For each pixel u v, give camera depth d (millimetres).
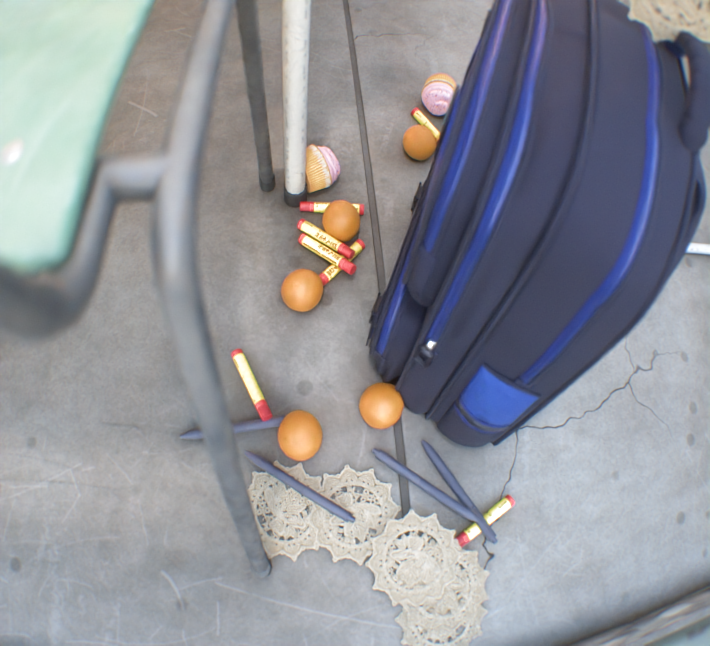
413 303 491
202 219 690
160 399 585
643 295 296
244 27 386
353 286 666
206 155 736
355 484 563
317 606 508
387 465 568
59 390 575
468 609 506
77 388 579
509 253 321
